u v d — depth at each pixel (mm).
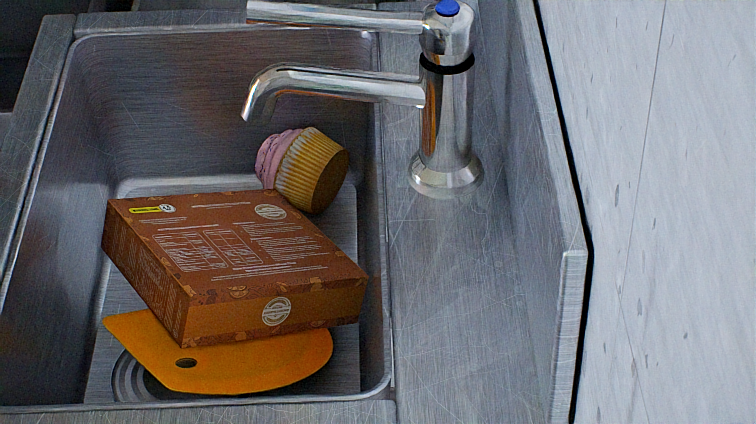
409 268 702
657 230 416
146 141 946
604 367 523
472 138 744
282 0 680
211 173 965
